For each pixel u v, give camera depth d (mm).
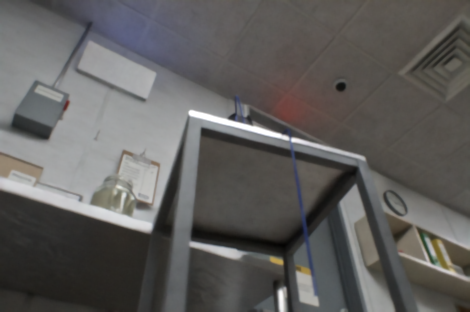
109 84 2398
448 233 3830
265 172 980
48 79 2161
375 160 3689
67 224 1102
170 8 2567
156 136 2360
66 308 1481
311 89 3069
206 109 2838
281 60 2871
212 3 2548
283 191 1037
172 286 556
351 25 2678
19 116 1798
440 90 3050
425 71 2917
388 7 2589
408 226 2961
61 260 1250
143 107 2461
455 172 3838
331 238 2874
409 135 3456
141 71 2491
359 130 3401
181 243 611
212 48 2789
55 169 1830
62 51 2367
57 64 2273
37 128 1854
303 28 2688
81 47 2490
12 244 1174
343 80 2975
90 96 2260
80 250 1207
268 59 2863
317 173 986
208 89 3023
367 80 3016
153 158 2230
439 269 2732
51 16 2517
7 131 1814
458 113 3278
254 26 2671
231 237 1191
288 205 1084
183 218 645
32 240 1160
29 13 2416
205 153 926
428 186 3992
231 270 1320
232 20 2636
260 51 2814
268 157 940
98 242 1175
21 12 2381
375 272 2741
